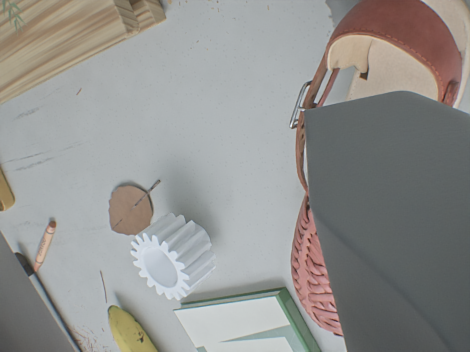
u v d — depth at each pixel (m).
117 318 0.645
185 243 0.502
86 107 0.558
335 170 0.064
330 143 0.070
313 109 0.079
